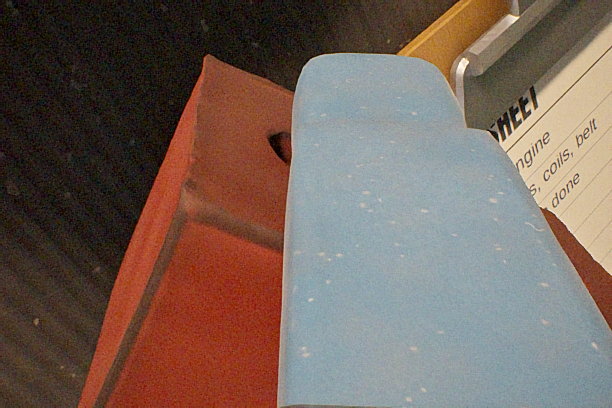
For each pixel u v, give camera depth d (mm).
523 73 209
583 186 257
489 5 199
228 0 150
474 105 199
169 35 143
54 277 141
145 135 145
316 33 167
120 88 139
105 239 146
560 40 217
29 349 141
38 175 134
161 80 144
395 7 181
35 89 129
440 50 191
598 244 275
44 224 137
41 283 139
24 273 137
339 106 64
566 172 247
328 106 64
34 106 130
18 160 130
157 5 140
